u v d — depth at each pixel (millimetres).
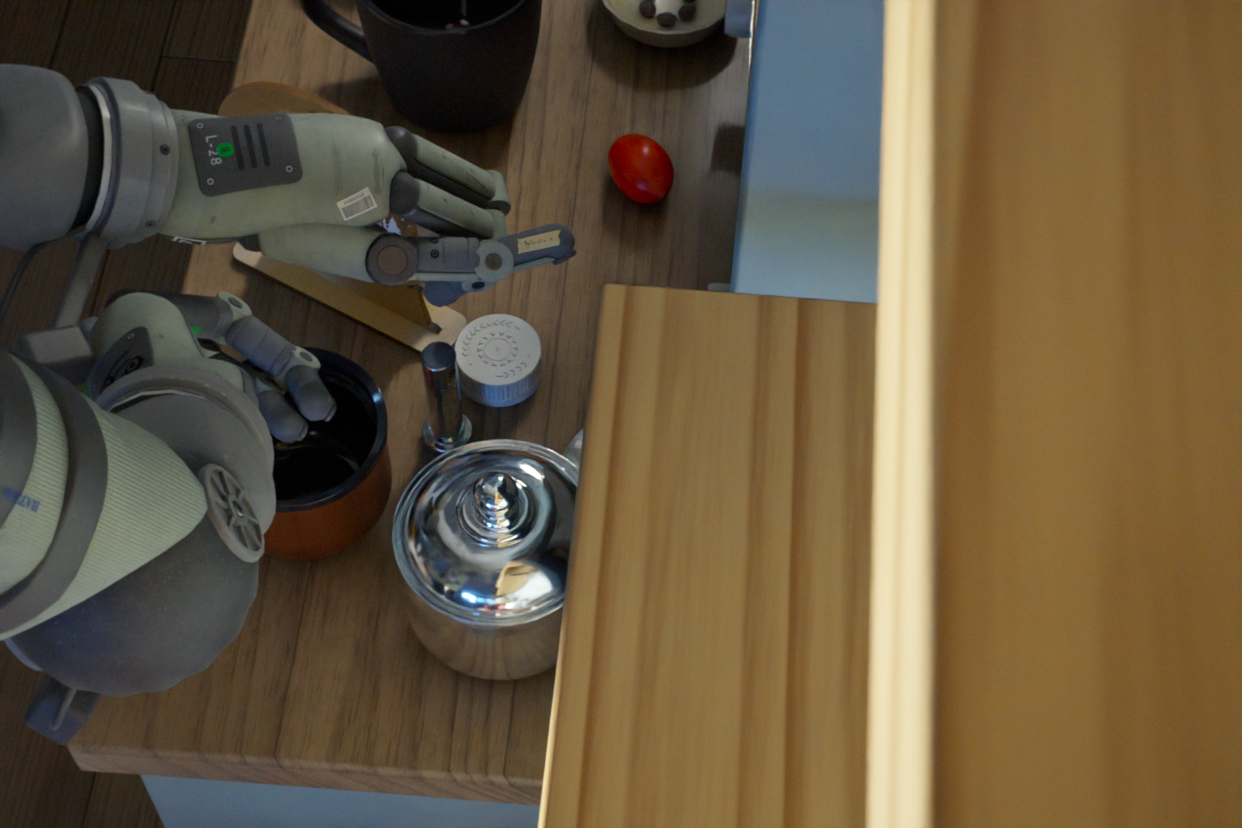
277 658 923
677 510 496
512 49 1031
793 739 464
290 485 966
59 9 2281
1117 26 138
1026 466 119
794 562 489
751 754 462
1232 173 131
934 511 118
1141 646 113
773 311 528
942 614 114
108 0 2289
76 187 768
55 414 543
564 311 1026
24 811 1786
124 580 595
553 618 860
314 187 811
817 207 557
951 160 131
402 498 878
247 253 1037
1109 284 126
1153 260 127
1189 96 134
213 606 610
